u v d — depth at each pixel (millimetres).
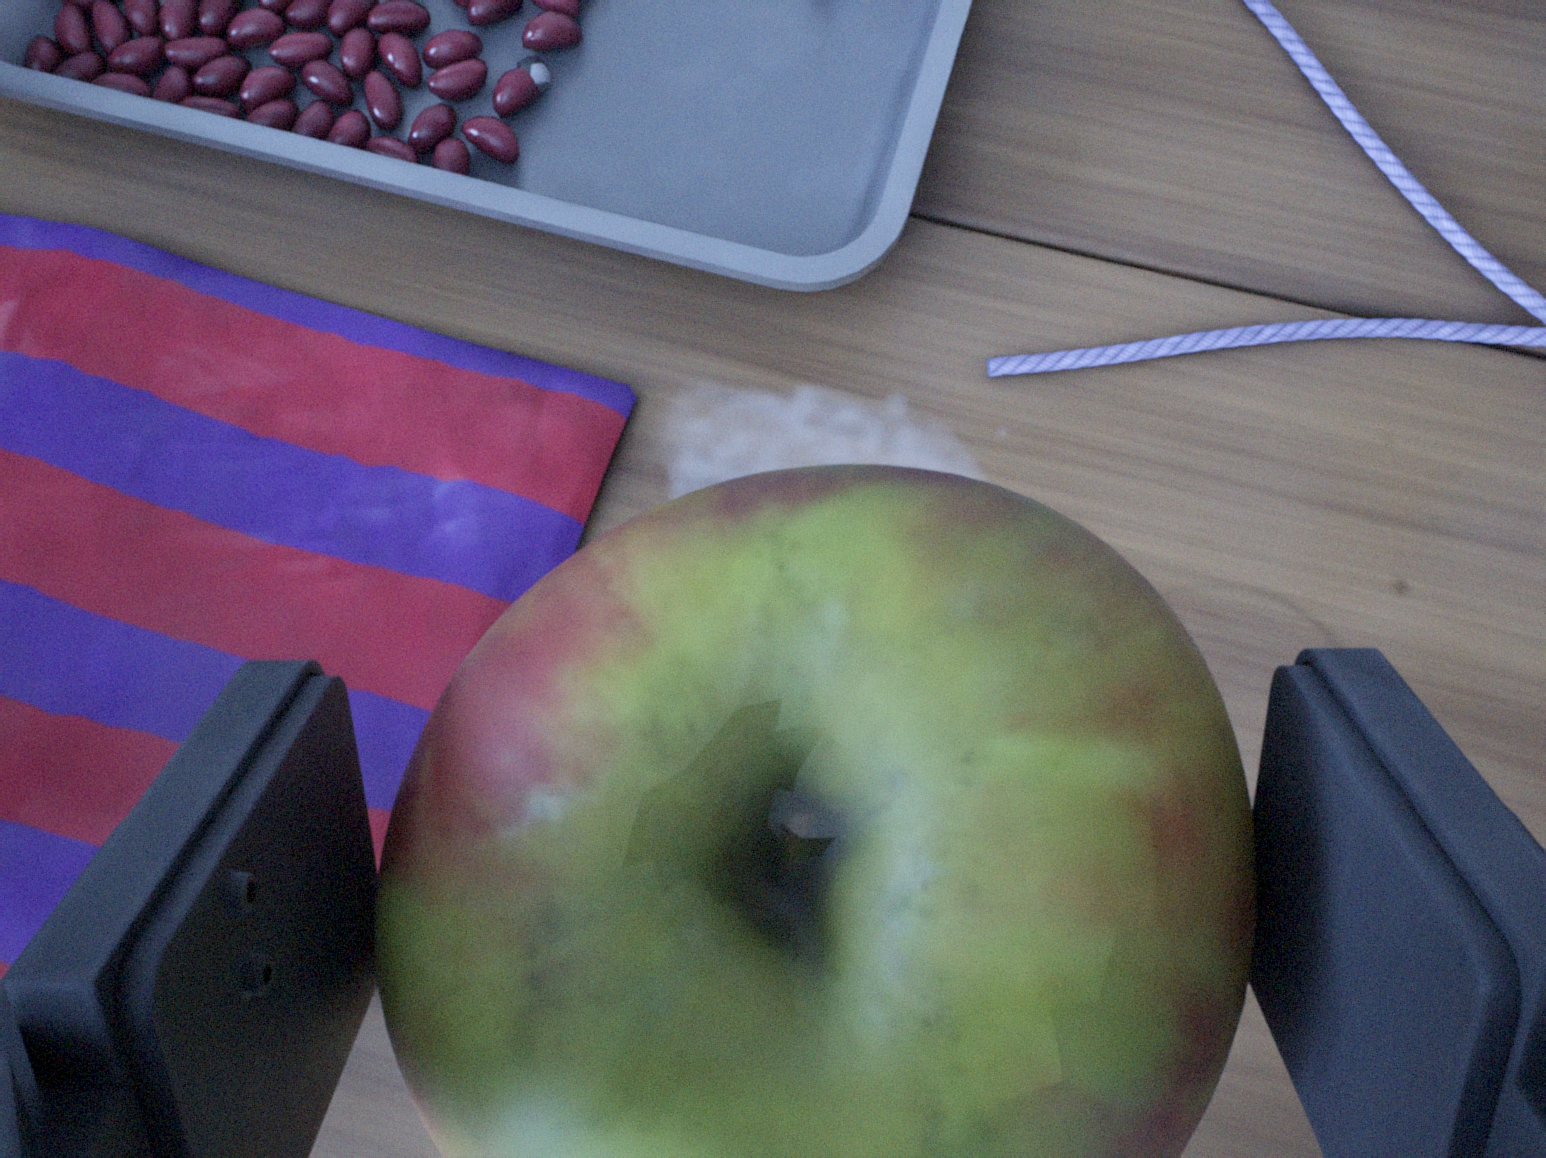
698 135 384
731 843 104
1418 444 351
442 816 104
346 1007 113
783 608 103
